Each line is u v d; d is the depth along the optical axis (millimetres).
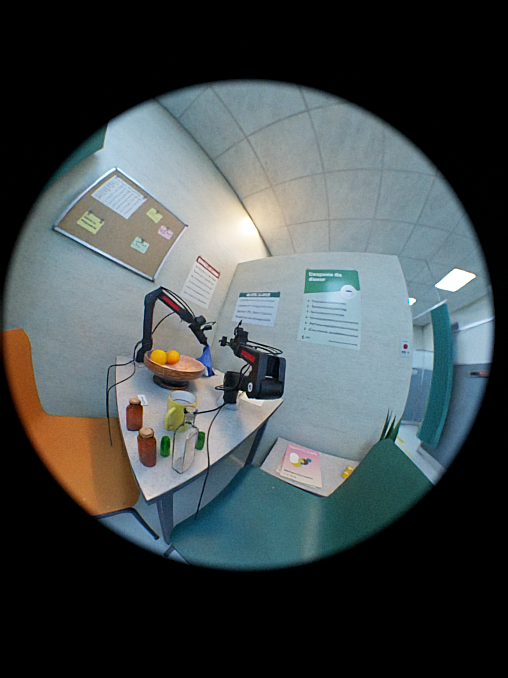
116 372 322
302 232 1397
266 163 616
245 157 578
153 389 359
